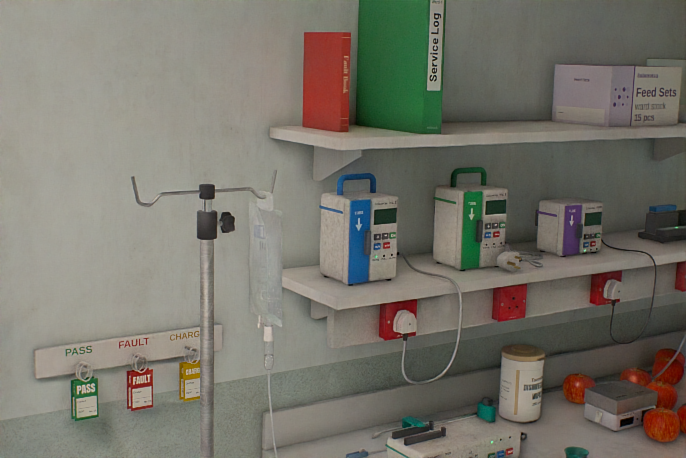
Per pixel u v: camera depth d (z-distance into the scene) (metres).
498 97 2.628
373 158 2.445
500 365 2.787
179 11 2.117
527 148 2.712
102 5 2.027
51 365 2.072
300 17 2.275
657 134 2.538
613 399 2.546
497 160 2.661
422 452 2.207
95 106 2.052
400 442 2.262
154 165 2.141
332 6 2.315
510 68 2.635
